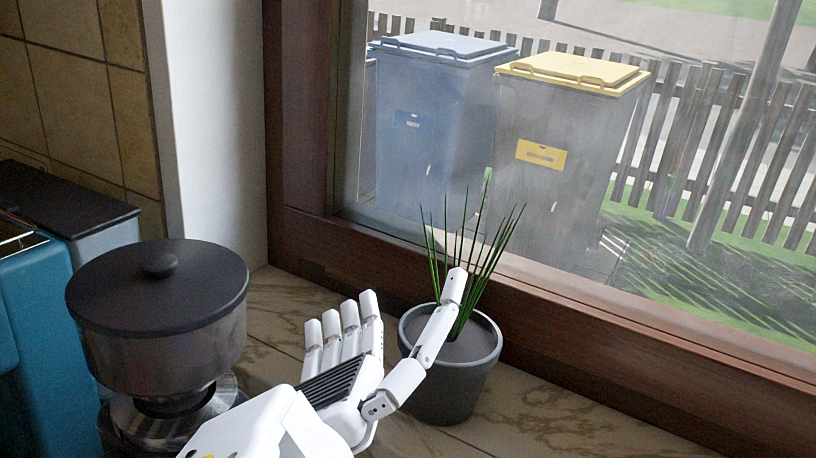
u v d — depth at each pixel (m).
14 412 0.584
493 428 0.594
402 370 0.373
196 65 0.623
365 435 0.369
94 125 0.680
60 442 0.610
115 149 0.677
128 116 0.643
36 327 0.545
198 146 0.660
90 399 0.629
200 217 0.697
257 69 0.705
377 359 0.438
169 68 0.594
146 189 0.676
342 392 0.376
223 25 0.638
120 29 0.597
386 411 0.361
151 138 0.638
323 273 0.791
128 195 0.699
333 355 0.469
